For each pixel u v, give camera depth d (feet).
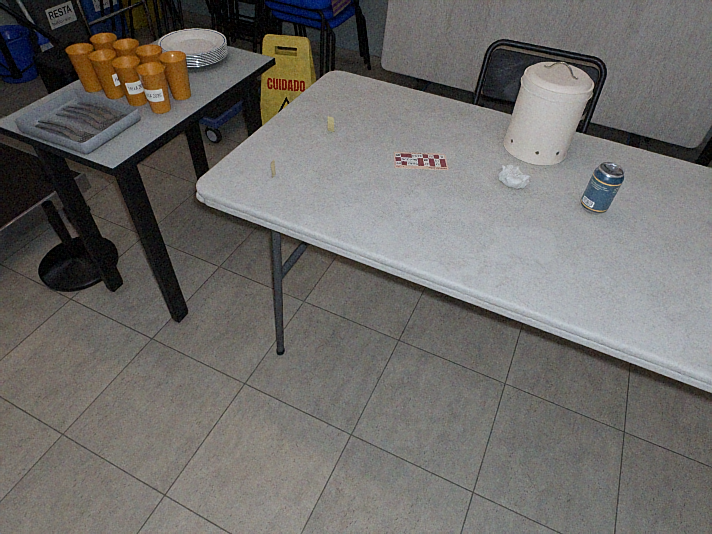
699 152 8.988
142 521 4.264
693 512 4.517
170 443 4.762
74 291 6.027
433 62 8.983
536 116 3.880
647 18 7.265
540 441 4.949
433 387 5.329
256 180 3.821
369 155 4.133
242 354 5.510
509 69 5.580
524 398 5.283
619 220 3.683
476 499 4.527
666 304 3.113
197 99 4.669
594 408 5.234
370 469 4.679
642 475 4.745
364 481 4.598
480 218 3.623
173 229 6.887
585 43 7.791
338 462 4.712
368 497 4.498
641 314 3.045
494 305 3.142
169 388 5.174
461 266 3.267
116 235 6.751
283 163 3.996
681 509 4.533
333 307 6.041
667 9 7.102
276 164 3.982
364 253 3.340
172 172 7.811
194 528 4.246
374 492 4.532
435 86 10.314
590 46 7.785
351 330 5.811
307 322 5.863
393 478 4.629
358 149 4.189
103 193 7.371
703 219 3.742
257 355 5.510
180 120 4.391
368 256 3.340
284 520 4.328
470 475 4.680
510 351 5.703
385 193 3.780
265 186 3.773
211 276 6.304
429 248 3.374
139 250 6.570
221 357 5.470
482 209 3.698
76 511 4.290
